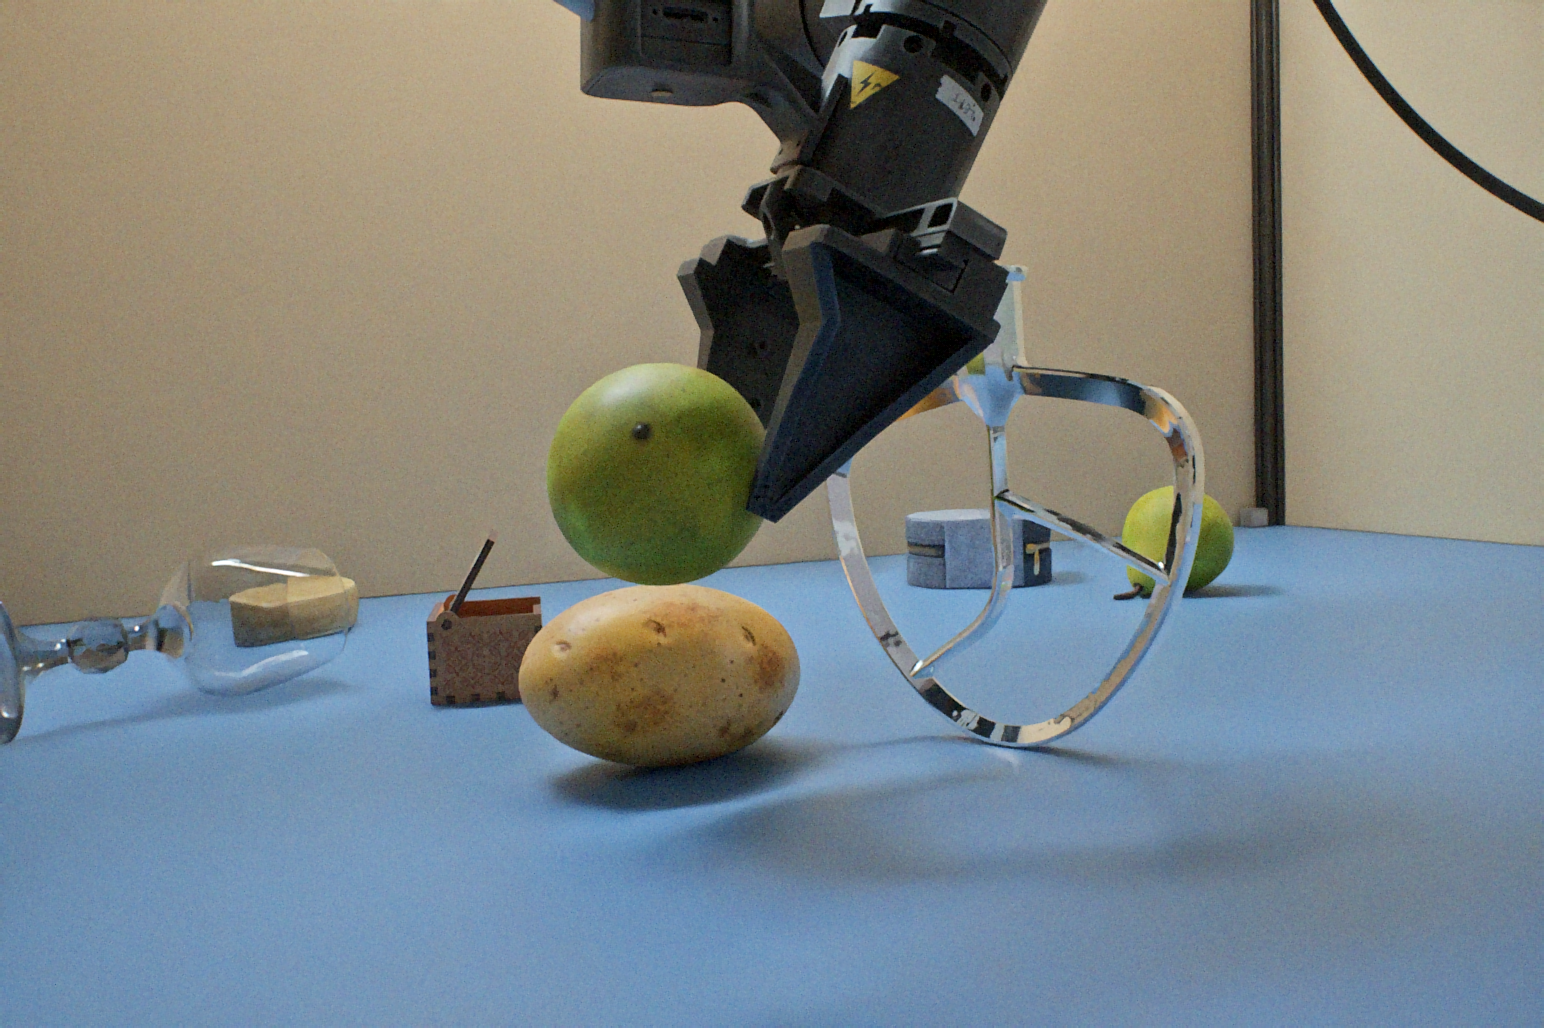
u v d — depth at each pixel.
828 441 0.364
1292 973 0.262
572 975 0.274
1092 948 0.278
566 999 0.263
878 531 1.090
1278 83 1.193
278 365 0.911
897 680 0.570
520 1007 0.260
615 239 0.994
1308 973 0.261
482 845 0.364
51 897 0.335
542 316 0.977
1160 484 1.193
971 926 0.292
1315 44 1.151
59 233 0.858
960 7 0.376
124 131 0.868
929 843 0.350
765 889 0.321
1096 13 1.141
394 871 0.345
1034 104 1.123
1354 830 0.347
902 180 0.376
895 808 0.383
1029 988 0.260
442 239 0.947
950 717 0.461
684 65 0.354
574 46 0.975
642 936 0.294
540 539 0.986
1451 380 1.037
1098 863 0.330
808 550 1.067
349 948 0.294
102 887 0.341
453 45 0.943
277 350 0.910
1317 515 1.184
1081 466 1.160
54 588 0.868
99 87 0.861
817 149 0.380
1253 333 1.223
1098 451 1.166
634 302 1.002
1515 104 0.968
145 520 0.886
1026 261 1.128
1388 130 1.081
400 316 0.940
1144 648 0.414
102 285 0.868
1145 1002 0.251
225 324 0.897
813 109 0.386
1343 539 1.077
